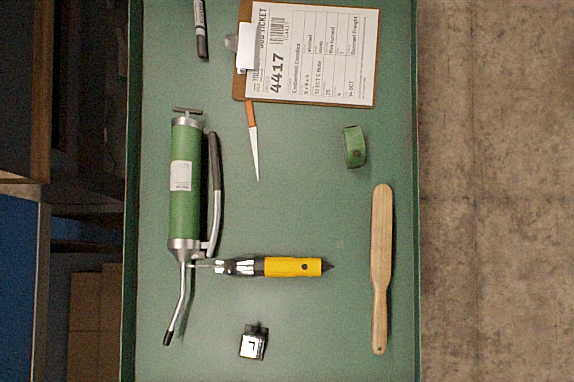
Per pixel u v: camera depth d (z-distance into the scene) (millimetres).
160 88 683
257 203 672
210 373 657
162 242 669
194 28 688
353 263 665
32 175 603
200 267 608
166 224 670
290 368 657
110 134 1273
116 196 941
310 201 671
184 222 613
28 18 599
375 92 677
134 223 666
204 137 678
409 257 666
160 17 689
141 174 675
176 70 684
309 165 675
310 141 677
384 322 591
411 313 661
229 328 661
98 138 827
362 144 609
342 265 665
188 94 682
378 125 678
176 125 622
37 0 618
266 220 670
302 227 669
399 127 677
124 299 633
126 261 639
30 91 601
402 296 662
